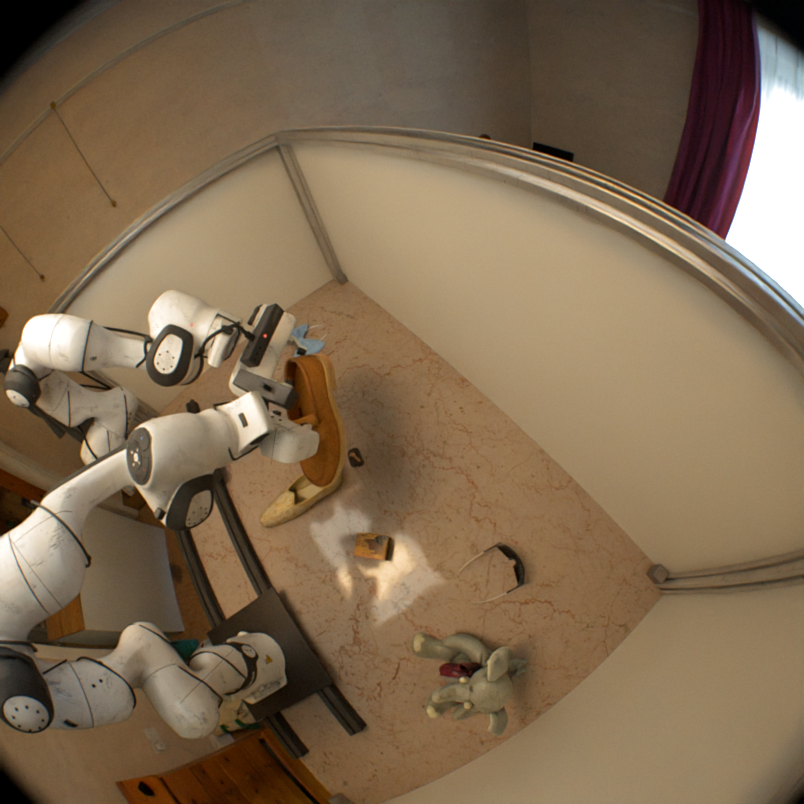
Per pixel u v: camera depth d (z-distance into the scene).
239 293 1.090
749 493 0.295
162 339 0.443
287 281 1.194
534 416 0.761
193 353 0.500
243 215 0.884
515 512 0.771
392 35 0.922
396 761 0.509
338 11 0.675
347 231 0.938
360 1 0.655
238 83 0.802
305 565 0.789
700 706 0.206
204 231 0.831
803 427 0.182
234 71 0.736
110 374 0.890
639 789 0.148
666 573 0.588
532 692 0.557
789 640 0.147
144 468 0.288
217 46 0.567
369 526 0.815
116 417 0.632
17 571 0.130
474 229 0.492
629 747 0.242
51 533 0.190
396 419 0.948
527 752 0.407
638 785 0.156
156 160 0.855
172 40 0.397
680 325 0.291
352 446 0.931
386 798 0.448
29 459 1.037
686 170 1.183
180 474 0.329
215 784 0.534
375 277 1.026
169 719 0.269
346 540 0.807
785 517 0.238
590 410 0.555
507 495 0.795
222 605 0.758
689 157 1.091
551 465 0.809
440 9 0.828
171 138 0.824
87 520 1.180
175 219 0.732
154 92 0.578
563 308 0.453
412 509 0.819
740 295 0.181
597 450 0.611
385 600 0.721
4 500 0.988
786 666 0.122
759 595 0.273
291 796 0.721
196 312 0.477
